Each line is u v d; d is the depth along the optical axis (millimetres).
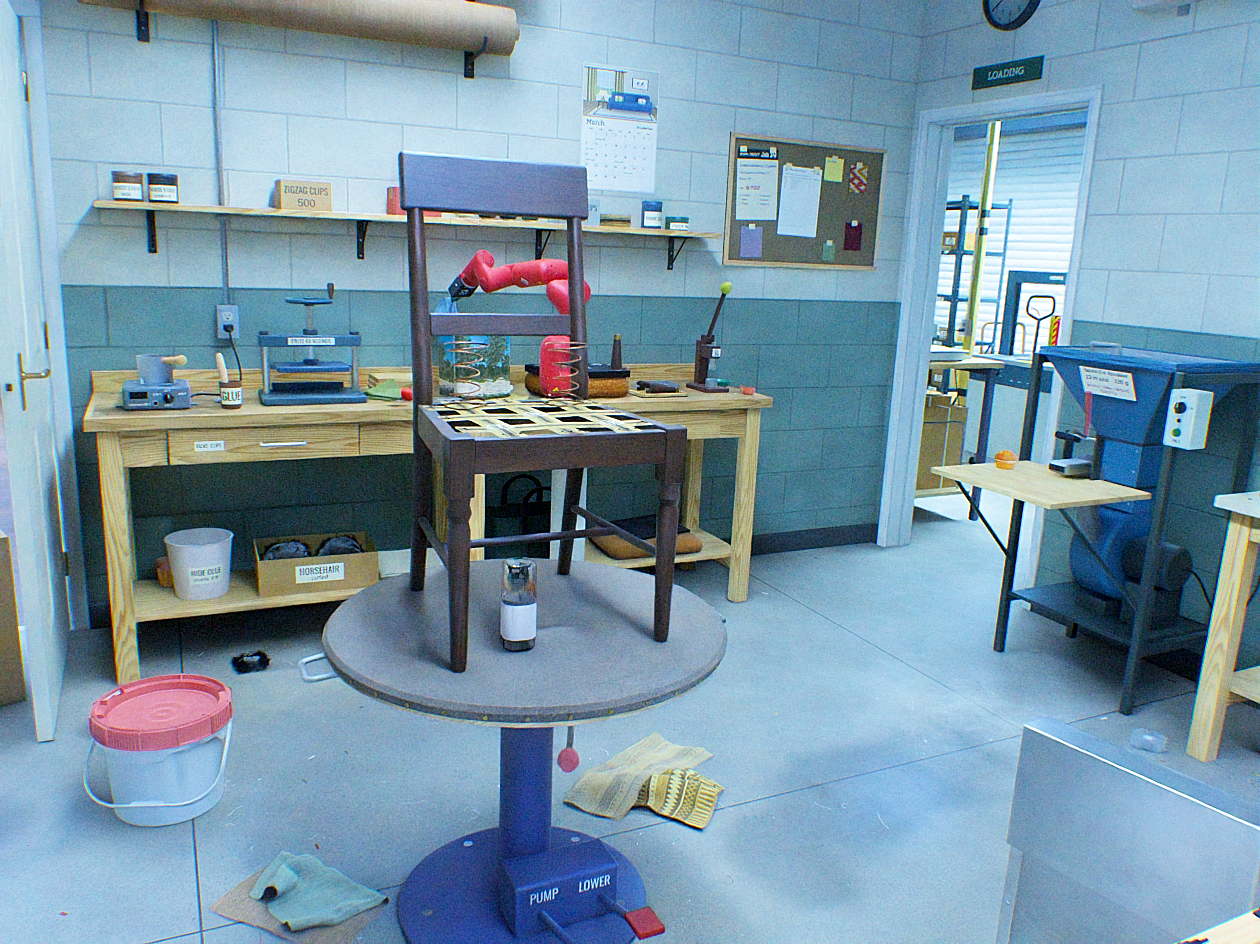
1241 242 3197
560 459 1706
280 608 3744
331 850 2272
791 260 4411
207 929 1989
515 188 2015
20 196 2815
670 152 4048
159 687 2502
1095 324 3727
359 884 2144
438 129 3622
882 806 2561
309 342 3240
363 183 3549
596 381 3585
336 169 3498
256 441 3057
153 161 3241
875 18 4335
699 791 2515
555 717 1607
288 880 2099
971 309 6914
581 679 1714
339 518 3781
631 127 3944
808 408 4645
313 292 3557
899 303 4713
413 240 1933
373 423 3223
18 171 2800
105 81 3131
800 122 4285
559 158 3848
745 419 3861
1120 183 3591
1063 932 1509
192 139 3278
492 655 1798
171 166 3268
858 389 4751
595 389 3583
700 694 3174
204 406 3102
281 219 3455
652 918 1845
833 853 2348
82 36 3077
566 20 3740
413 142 3594
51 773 2531
